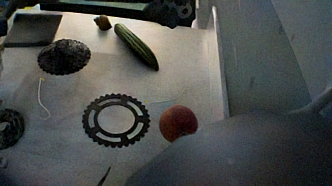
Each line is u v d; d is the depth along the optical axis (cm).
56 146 48.6
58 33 71.1
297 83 26.0
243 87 43.8
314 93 22.5
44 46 66.8
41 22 71.8
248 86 41.4
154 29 77.2
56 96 56.5
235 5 55.0
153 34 75.5
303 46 25.5
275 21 33.3
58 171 45.3
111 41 71.2
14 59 62.3
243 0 49.3
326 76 20.8
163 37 75.1
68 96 57.0
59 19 73.5
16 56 63.1
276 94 30.8
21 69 60.4
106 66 64.6
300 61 25.9
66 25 73.9
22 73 59.6
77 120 53.2
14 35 67.4
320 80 21.7
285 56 29.5
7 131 48.2
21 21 71.3
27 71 60.2
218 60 58.8
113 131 52.7
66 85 59.0
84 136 51.0
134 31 75.4
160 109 58.0
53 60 61.3
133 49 66.4
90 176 45.7
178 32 77.7
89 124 53.0
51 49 62.3
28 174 43.7
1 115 50.1
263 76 35.7
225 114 48.6
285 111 27.9
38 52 65.0
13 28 69.5
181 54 71.1
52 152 47.6
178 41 74.8
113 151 49.8
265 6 37.4
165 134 49.6
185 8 42.6
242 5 49.7
